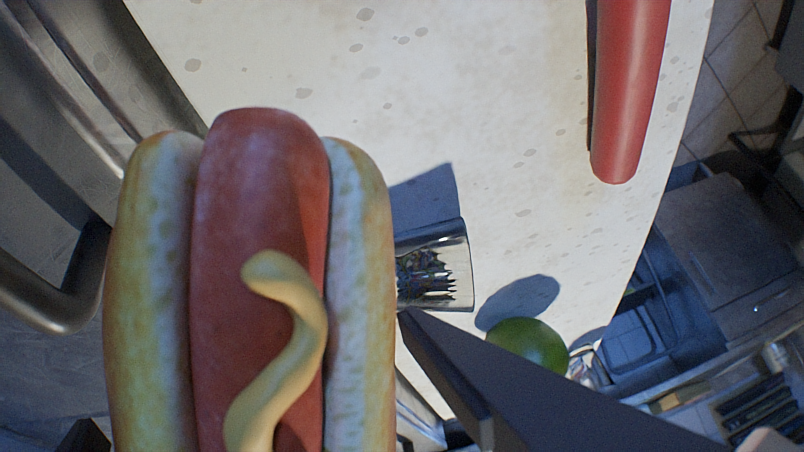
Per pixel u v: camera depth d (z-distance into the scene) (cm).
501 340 29.3
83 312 9.3
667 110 17.9
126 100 10.5
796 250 161.1
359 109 15.2
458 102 15.8
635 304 159.6
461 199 20.4
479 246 23.9
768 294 114.4
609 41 12.1
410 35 13.2
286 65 13.1
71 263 9.9
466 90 15.4
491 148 18.1
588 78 15.8
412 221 21.0
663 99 17.3
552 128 17.7
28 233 10.6
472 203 20.8
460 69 14.6
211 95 13.3
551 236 24.6
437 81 14.9
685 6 13.3
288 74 13.4
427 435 45.3
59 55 7.7
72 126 8.5
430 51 13.8
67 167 9.3
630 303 156.6
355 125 15.8
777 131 156.7
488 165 18.9
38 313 7.8
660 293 146.1
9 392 20.1
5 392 20.1
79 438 5.4
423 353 6.7
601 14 11.6
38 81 7.2
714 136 151.7
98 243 10.7
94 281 10.0
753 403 129.6
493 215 21.9
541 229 23.8
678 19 13.8
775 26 107.0
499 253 24.9
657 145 19.8
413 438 44.6
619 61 12.3
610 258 28.7
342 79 14.1
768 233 127.4
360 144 16.5
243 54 12.4
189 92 13.0
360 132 16.1
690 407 138.9
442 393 6.3
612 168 17.2
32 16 6.7
